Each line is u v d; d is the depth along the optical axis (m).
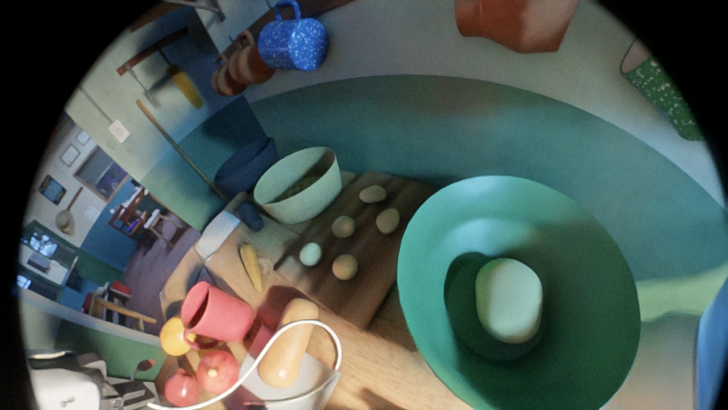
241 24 0.163
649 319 0.138
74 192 1.028
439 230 0.242
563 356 0.172
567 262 0.206
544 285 0.236
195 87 0.613
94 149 1.057
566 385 0.139
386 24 0.135
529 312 0.189
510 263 0.215
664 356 0.088
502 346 0.223
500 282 0.207
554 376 0.160
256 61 0.196
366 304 0.270
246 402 0.245
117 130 0.386
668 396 0.067
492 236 0.263
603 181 0.143
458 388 0.136
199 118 0.754
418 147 0.297
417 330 0.167
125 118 0.399
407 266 0.197
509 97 0.149
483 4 0.054
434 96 0.202
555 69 0.093
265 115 0.414
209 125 0.830
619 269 0.137
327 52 0.187
